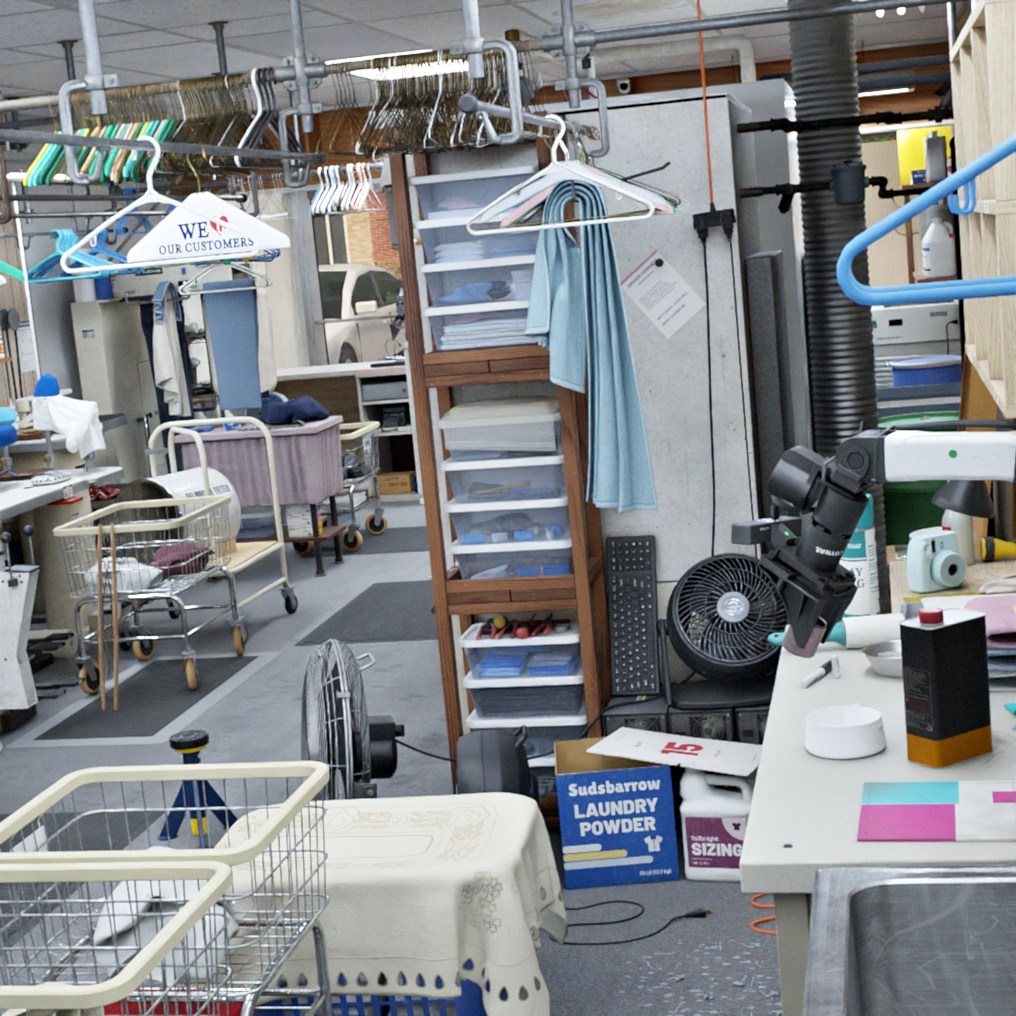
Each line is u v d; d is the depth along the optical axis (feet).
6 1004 7.861
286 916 11.459
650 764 15.069
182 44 22.349
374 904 11.351
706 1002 12.020
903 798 7.227
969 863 6.541
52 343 30.533
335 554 30.012
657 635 15.666
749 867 6.715
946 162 29.348
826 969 5.568
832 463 7.273
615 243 15.489
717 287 15.375
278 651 23.800
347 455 31.737
